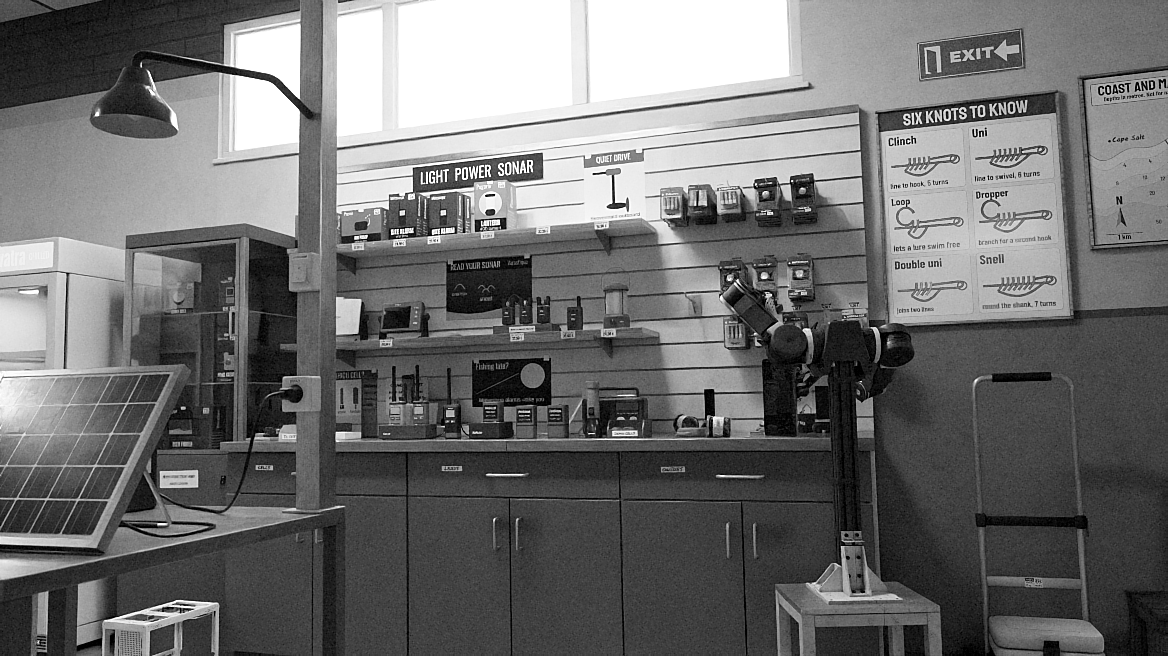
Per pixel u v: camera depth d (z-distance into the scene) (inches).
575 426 139.69
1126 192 118.24
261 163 164.44
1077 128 121.05
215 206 167.10
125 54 177.24
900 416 125.55
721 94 136.81
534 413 122.61
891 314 126.63
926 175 126.53
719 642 108.16
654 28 144.67
